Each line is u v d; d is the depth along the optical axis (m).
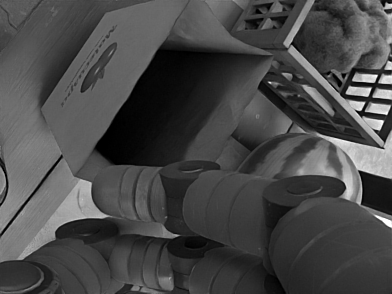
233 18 0.660
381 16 0.576
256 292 0.109
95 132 0.267
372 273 0.056
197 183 0.137
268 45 0.519
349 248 0.068
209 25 0.311
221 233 0.119
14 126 0.478
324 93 0.521
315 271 0.068
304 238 0.082
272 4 0.602
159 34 0.292
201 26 0.324
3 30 1.318
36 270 0.117
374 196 0.582
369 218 0.081
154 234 0.178
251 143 0.606
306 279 0.069
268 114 0.622
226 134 0.293
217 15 0.649
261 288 0.109
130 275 0.145
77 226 0.167
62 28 0.516
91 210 0.501
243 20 0.638
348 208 0.089
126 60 0.316
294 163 0.460
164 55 0.517
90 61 0.415
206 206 0.127
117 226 0.167
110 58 0.358
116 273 0.148
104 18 0.522
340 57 0.574
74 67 0.467
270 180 0.125
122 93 0.274
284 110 0.685
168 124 0.385
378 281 0.053
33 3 1.367
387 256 0.060
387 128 0.569
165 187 0.145
